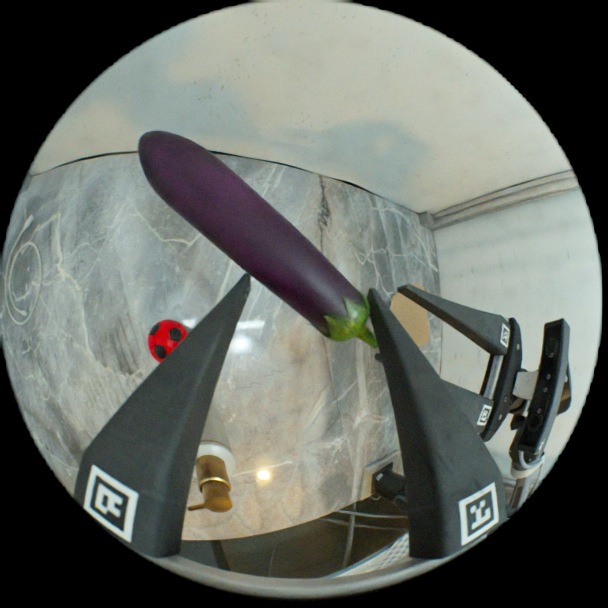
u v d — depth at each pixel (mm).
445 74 113
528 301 326
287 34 99
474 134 209
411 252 540
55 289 186
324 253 412
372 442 439
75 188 196
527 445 70
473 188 383
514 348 131
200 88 171
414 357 81
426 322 546
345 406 409
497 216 393
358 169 407
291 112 248
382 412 455
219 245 117
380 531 700
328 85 191
